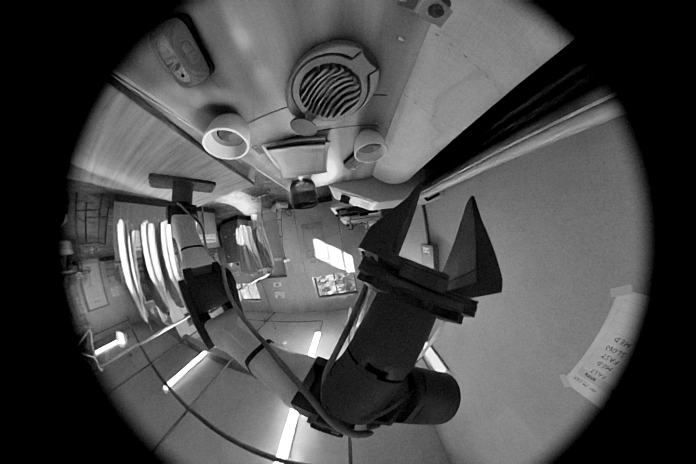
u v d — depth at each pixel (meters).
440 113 0.102
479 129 0.142
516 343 0.148
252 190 1.696
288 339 2.087
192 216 0.148
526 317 0.145
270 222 3.149
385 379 0.052
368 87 0.086
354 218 1.018
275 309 3.153
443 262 0.598
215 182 0.224
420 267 0.062
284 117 0.112
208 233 1.521
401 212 0.084
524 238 0.179
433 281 0.058
